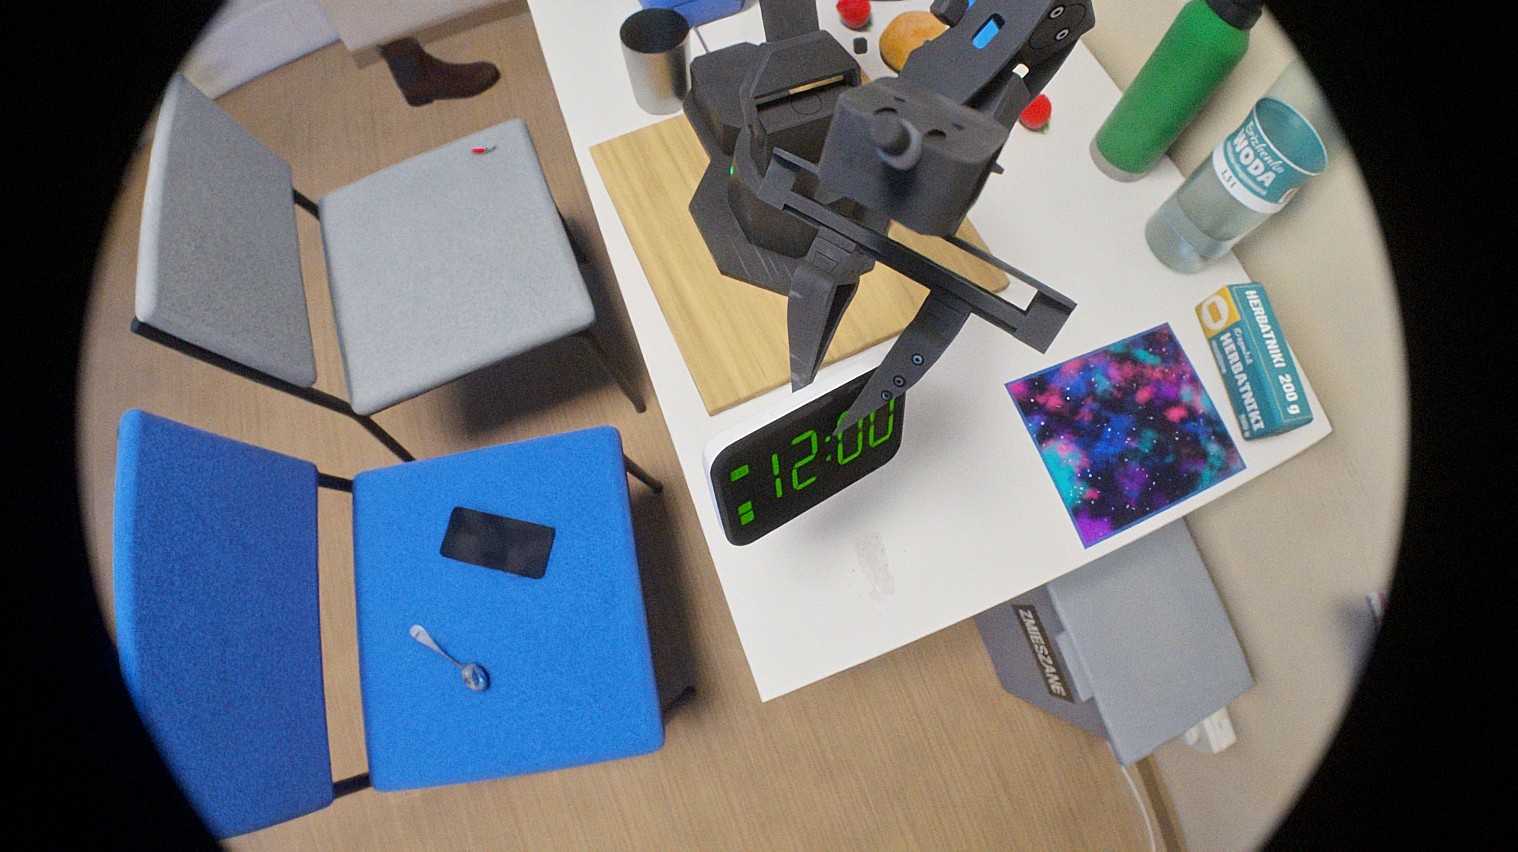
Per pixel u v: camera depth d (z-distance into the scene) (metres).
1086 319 0.595
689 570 1.237
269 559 0.610
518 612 0.758
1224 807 0.879
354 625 1.193
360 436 1.318
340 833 1.065
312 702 0.617
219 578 0.538
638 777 1.118
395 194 0.952
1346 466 0.556
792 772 1.123
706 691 1.167
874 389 0.277
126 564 0.434
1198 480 0.544
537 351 1.382
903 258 0.255
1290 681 0.698
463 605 0.759
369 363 0.860
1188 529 0.840
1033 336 0.240
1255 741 0.784
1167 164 0.661
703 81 0.594
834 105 0.476
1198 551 0.819
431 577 0.769
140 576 0.445
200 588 0.512
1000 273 0.591
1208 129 0.600
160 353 1.381
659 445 1.317
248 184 0.740
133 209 1.534
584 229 1.483
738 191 0.548
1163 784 1.053
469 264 0.911
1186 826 1.002
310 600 0.656
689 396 0.567
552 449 0.823
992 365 0.579
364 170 1.545
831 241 0.265
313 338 1.392
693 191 0.617
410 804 1.090
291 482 0.669
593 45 0.704
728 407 0.557
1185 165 0.650
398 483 0.806
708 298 0.579
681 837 1.085
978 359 0.580
